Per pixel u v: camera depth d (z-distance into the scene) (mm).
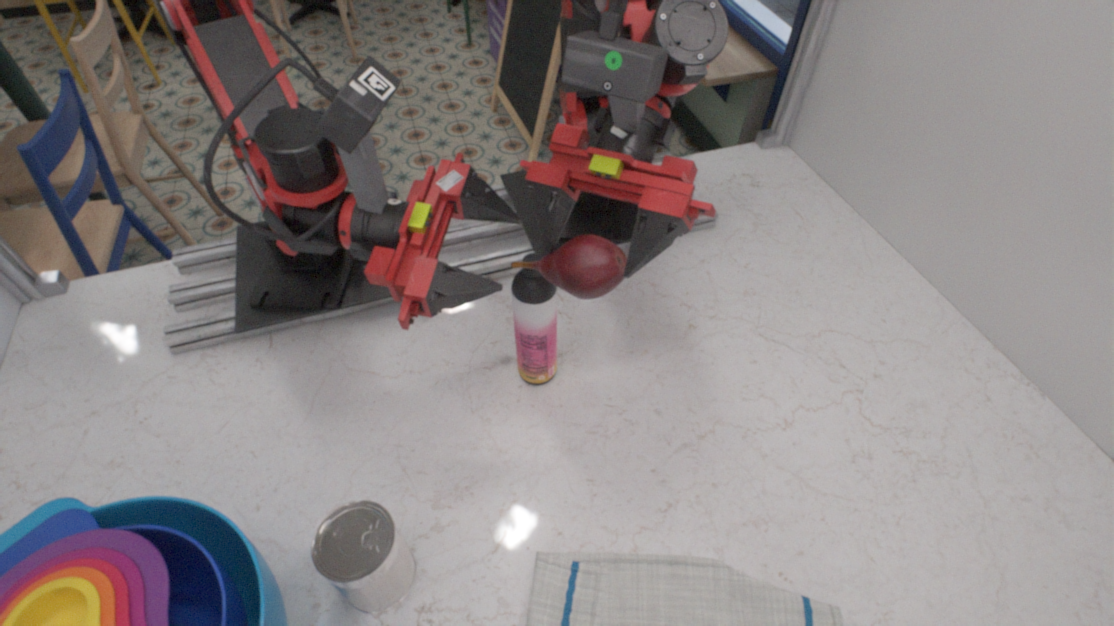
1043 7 672
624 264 565
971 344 837
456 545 642
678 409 759
